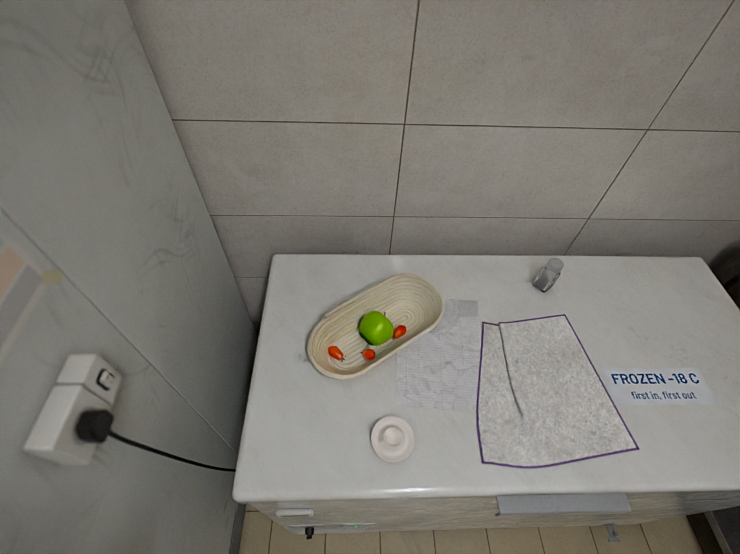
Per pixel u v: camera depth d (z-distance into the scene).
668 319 1.008
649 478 0.771
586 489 0.758
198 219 1.015
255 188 1.051
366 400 0.847
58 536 0.536
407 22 0.741
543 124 0.919
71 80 0.556
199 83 0.823
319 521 1.070
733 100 0.881
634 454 0.798
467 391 0.867
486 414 0.835
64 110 0.543
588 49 0.787
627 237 1.245
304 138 0.934
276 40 0.761
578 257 1.131
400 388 0.866
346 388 0.862
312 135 0.928
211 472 1.116
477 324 0.976
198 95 0.844
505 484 0.755
